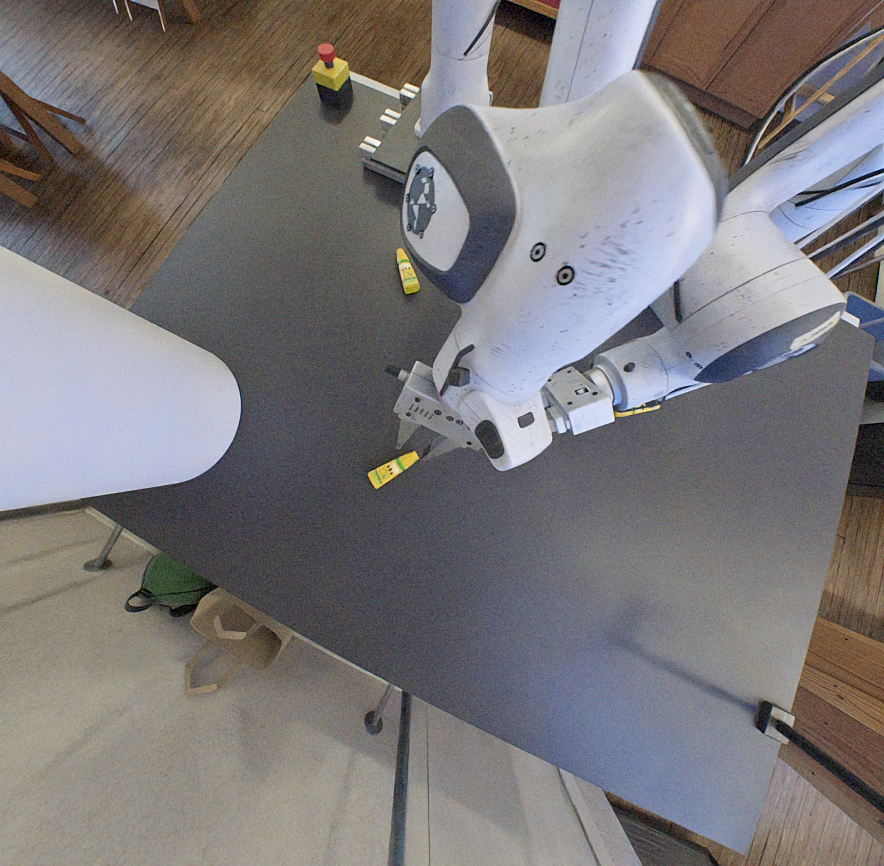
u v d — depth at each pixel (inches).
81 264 54.26
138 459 12.26
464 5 12.72
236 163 59.01
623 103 2.91
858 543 50.78
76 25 64.36
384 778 28.30
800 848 42.30
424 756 32.01
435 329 20.02
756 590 17.98
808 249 60.99
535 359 5.51
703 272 7.75
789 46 51.61
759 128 15.96
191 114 60.80
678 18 55.12
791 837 42.54
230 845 19.20
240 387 18.94
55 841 15.85
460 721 39.67
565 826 31.21
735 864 41.74
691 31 55.93
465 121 4.39
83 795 18.05
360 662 16.62
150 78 62.19
